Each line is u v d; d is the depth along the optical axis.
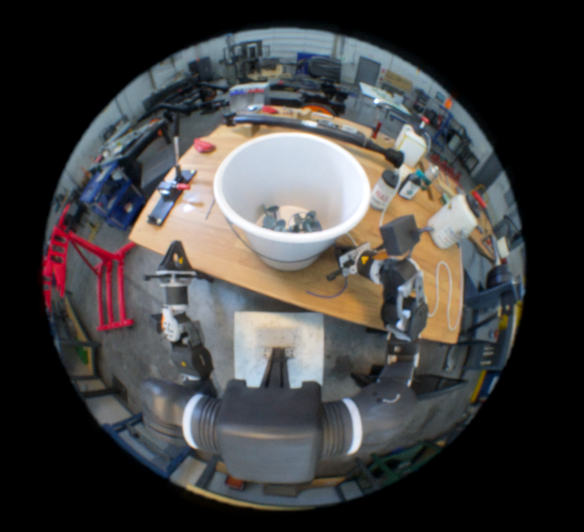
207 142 0.626
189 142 1.993
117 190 1.144
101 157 0.919
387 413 0.125
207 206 0.559
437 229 0.495
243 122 0.667
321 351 0.830
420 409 1.001
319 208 0.500
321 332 0.857
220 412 0.133
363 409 0.148
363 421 0.131
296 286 0.488
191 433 0.113
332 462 0.867
